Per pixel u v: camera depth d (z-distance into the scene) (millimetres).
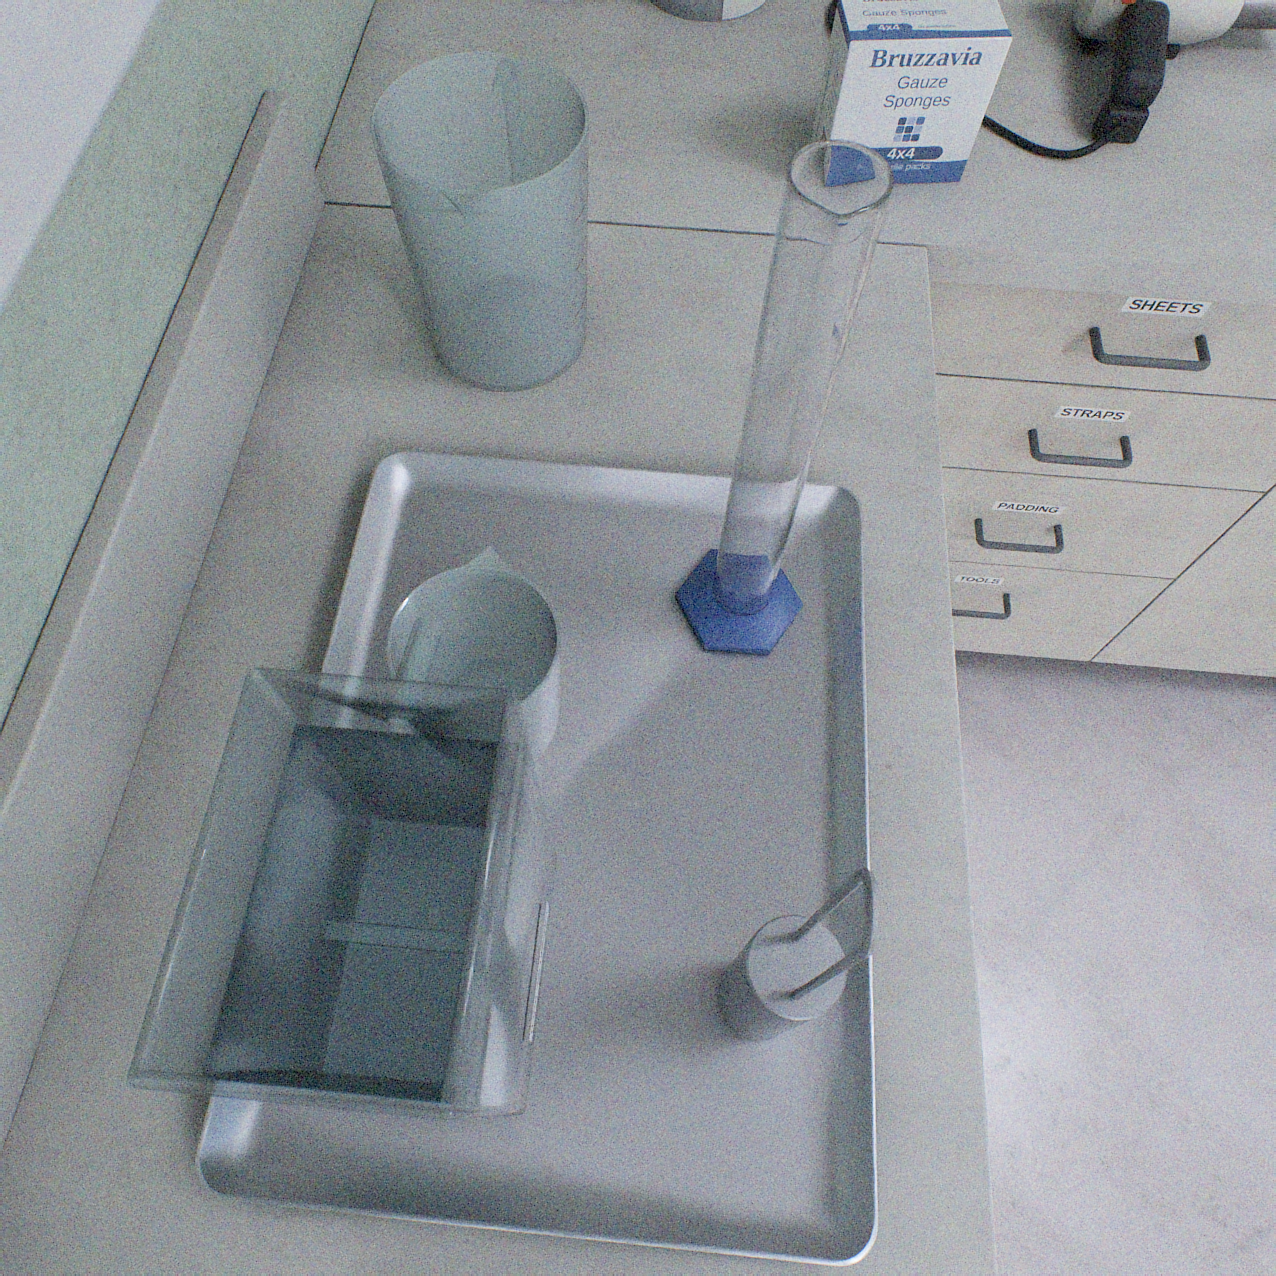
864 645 599
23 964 494
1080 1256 1238
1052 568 1279
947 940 543
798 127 860
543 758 587
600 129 856
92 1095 504
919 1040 519
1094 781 1527
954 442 1067
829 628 627
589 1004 523
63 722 510
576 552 653
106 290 549
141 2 128
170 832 567
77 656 518
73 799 525
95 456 553
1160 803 1511
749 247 791
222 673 614
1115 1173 1280
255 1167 483
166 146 598
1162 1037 1357
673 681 611
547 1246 475
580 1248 475
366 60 898
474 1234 477
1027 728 1567
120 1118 499
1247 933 1423
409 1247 474
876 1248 476
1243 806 1510
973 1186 488
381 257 782
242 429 691
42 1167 489
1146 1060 1343
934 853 565
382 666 614
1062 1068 1338
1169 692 1598
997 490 1138
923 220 807
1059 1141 1297
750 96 879
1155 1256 1238
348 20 880
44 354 501
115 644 553
